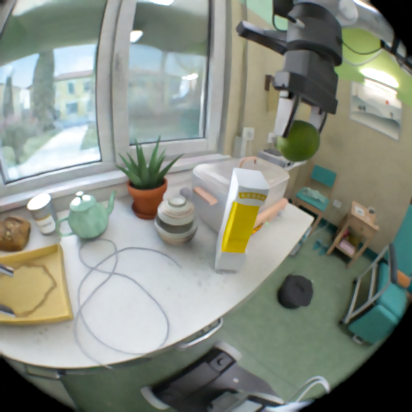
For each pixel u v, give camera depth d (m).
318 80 0.119
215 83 0.694
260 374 0.333
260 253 0.396
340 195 1.384
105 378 0.274
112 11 0.315
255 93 0.839
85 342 0.143
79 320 0.185
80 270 0.303
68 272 0.286
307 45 0.104
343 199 1.347
